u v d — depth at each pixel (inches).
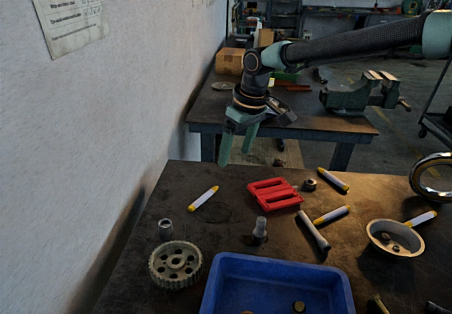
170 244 23.74
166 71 40.93
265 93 21.70
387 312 19.72
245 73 19.89
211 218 27.78
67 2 17.98
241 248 24.77
